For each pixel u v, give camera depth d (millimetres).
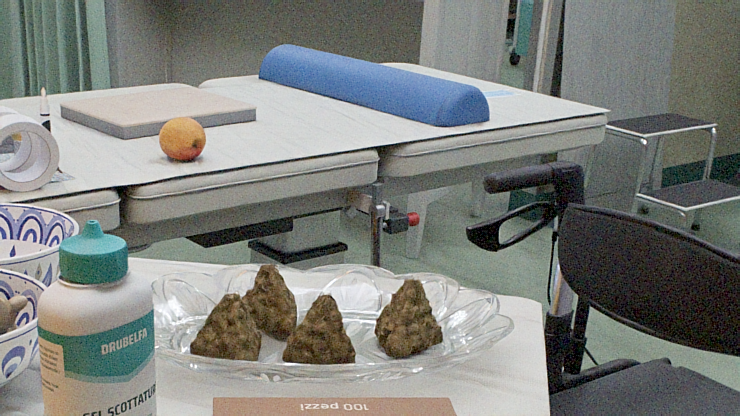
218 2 3706
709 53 4089
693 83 4098
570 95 3564
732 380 2651
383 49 3475
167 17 3811
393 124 2049
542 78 3601
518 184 1243
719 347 1061
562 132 2188
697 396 1456
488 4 3368
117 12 3563
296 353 584
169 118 1892
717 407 1429
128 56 3683
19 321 581
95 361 416
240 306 575
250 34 3692
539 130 2142
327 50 3573
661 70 3838
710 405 1433
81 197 1560
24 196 1518
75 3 3330
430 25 3049
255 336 587
